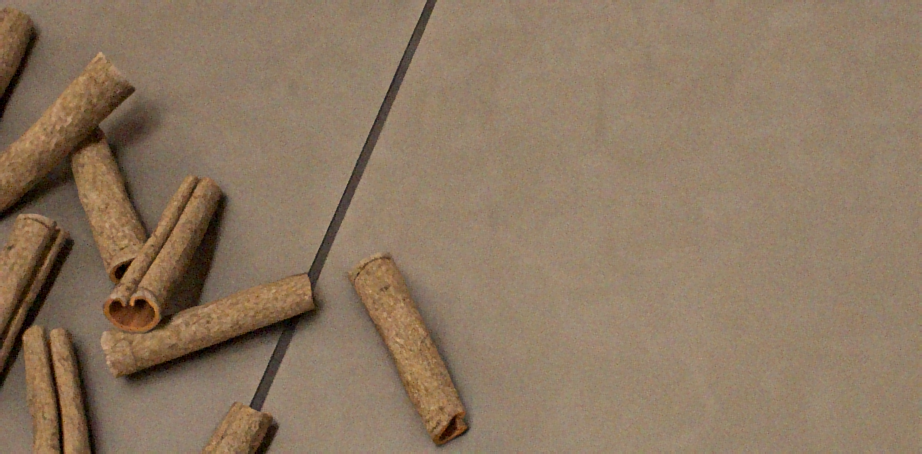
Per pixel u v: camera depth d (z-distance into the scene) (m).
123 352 0.512
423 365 0.505
